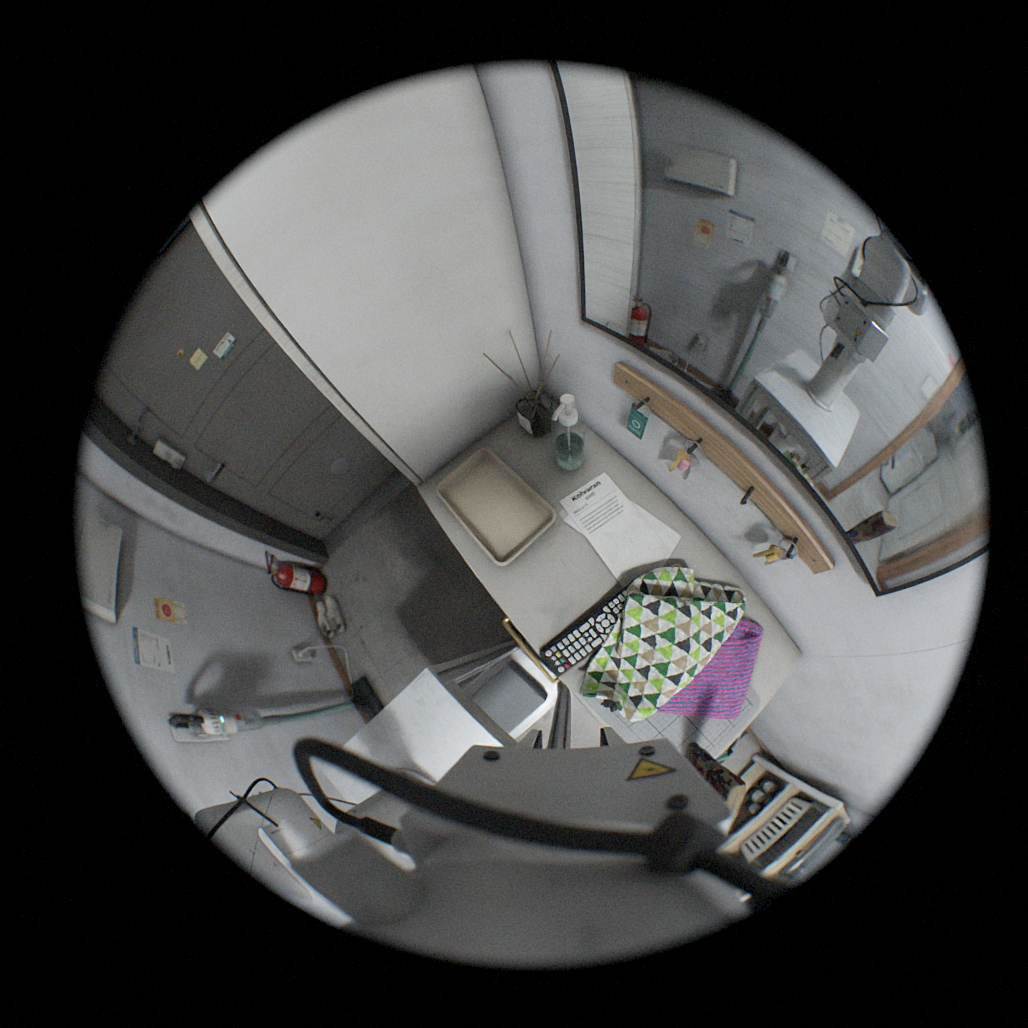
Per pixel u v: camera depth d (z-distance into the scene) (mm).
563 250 250
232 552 924
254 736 450
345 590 1469
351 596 1450
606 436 529
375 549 1538
